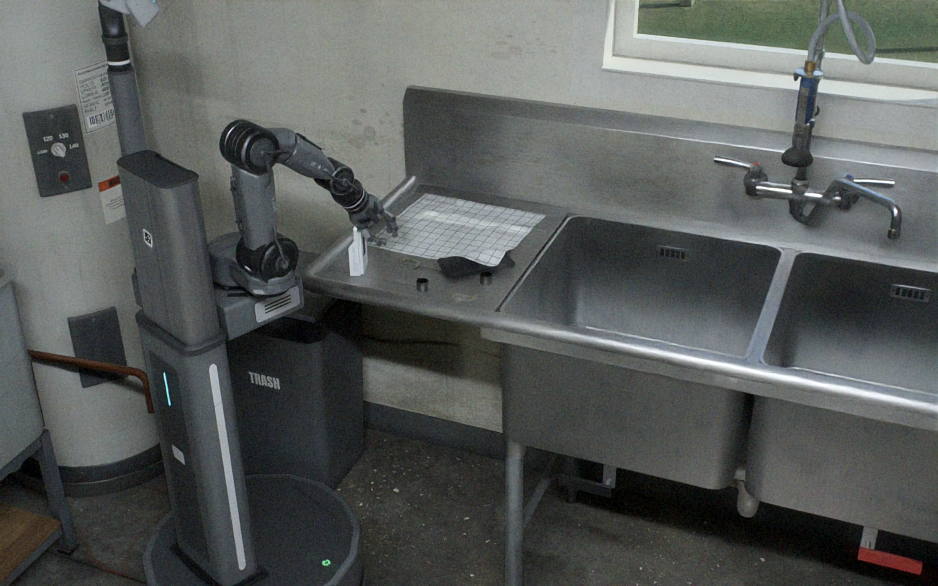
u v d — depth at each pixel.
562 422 2.433
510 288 2.470
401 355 3.340
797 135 2.295
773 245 2.622
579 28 2.650
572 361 2.345
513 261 2.547
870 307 2.595
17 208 2.844
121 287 3.056
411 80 2.897
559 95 2.755
